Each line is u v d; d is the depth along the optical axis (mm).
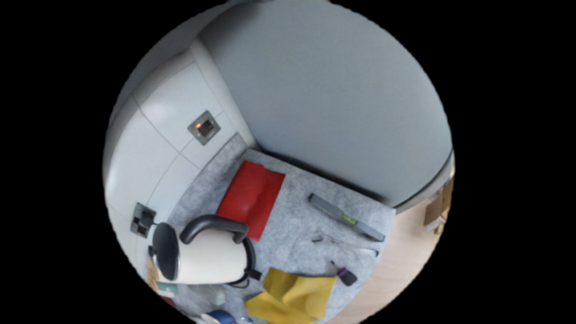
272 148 456
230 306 163
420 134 92
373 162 218
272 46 133
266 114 307
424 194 139
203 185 373
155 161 215
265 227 305
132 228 128
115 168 83
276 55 148
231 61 194
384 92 103
